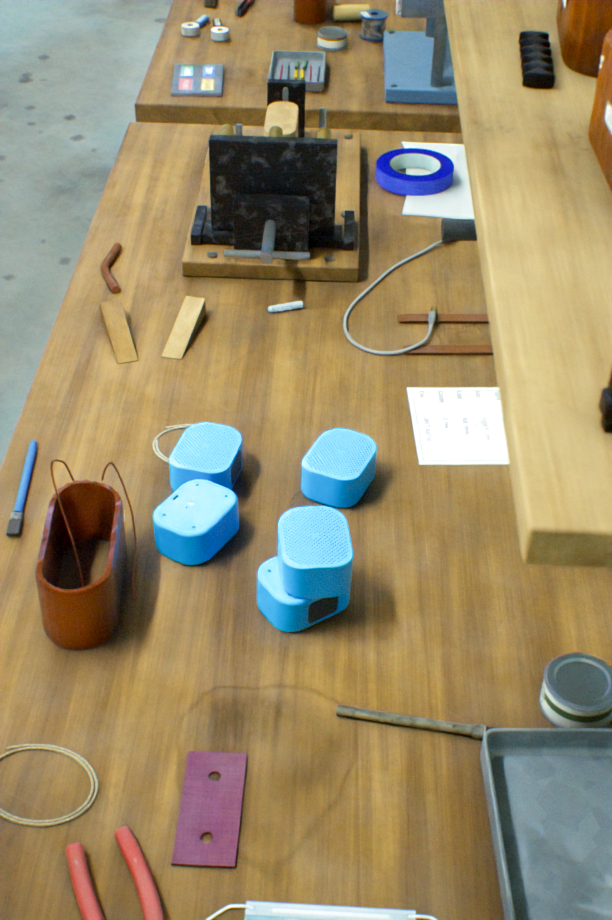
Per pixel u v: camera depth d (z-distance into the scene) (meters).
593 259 0.735
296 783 1.043
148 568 1.243
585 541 0.548
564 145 0.861
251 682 1.129
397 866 0.982
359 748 1.073
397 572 1.246
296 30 2.487
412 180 1.885
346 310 1.636
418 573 1.246
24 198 3.738
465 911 0.953
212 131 2.073
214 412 1.452
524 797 1.031
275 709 1.105
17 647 1.157
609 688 1.085
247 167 1.658
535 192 0.803
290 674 1.137
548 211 0.782
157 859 0.983
